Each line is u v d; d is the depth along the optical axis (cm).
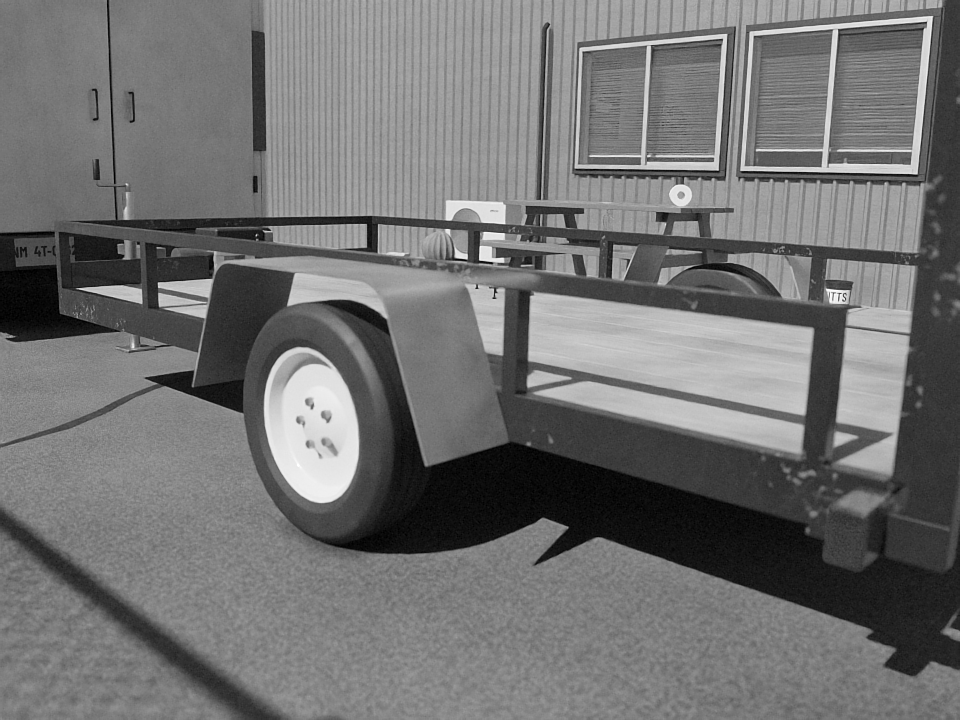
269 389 210.5
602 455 169.2
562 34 826.9
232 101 510.7
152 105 475.6
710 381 201.5
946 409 121.4
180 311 286.3
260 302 226.4
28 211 436.6
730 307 147.0
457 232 881.1
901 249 645.9
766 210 714.3
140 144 474.2
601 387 192.7
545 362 218.4
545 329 268.4
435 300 179.8
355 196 1063.6
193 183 500.8
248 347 231.8
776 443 153.0
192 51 487.6
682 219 591.5
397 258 201.9
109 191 465.6
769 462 145.7
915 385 129.3
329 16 1055.2
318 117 1090.2
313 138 1104.1
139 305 294.7
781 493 144.9
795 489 143.1
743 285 321.1
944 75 121.1
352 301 202.0
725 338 260.7
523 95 869.7
